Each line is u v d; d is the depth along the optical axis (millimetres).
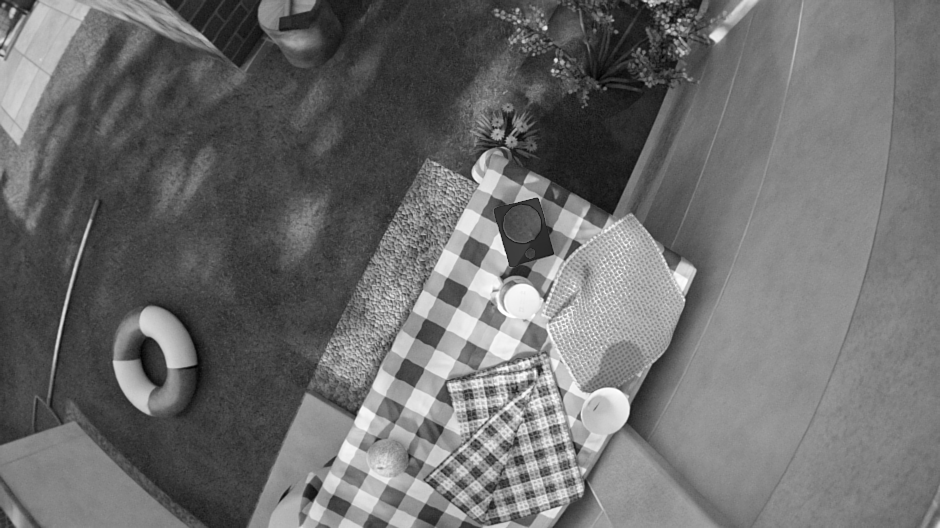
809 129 558
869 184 378
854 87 454
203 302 1574
